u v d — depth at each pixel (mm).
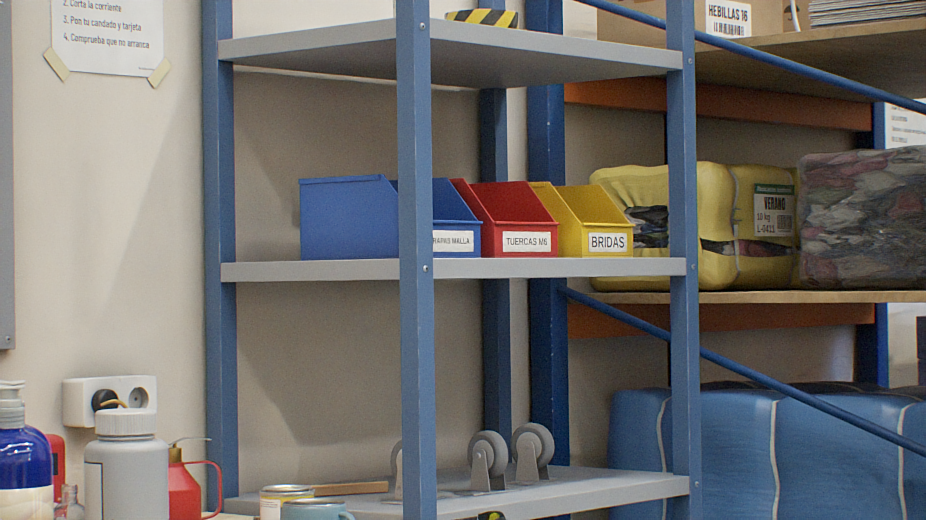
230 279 3028
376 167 3376
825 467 3371
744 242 3628
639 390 3662
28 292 2823
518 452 3221
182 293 3042
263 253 3173
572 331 3697
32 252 2829
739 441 3478
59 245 2866
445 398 3500
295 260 3226
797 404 3411
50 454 1991
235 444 3058
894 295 3241
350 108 3331
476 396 3565
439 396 3488
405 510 2792
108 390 2847
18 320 2809
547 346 3643
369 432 3351
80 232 2895
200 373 3066
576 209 3351
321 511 2518
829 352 4506
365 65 3151
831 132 4530
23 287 2816
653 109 3908
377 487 3082
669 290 3613
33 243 2831
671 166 3301
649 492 3193
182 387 3038
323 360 3271
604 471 3376
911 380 4797
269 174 3186
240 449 3127
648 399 3621
